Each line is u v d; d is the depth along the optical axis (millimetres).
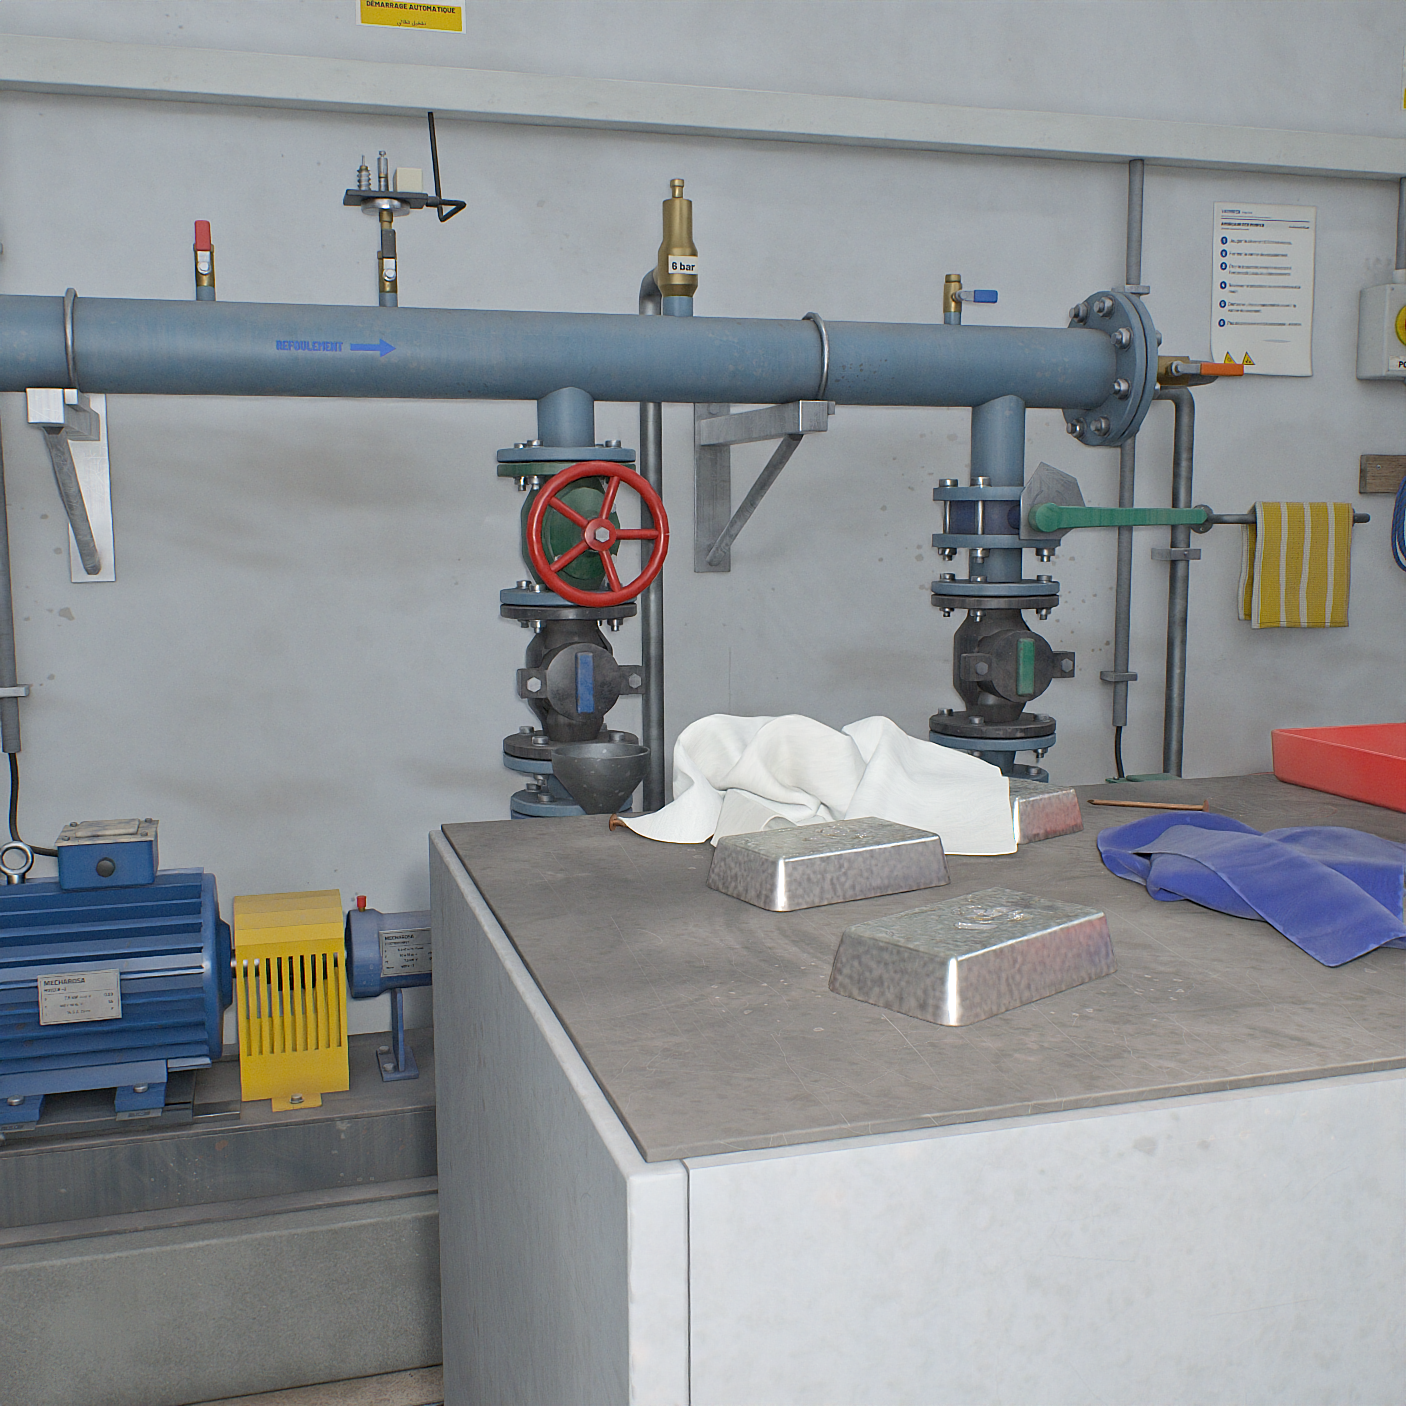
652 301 2184
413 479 2363
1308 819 801
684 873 688
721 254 2455
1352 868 596
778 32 2437
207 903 1920
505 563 2419
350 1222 1845
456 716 2426
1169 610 2713
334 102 2212
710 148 2430
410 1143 1944
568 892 655
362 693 2381
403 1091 1990
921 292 2557
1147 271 2669
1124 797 864
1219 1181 435
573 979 533
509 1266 586
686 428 2474
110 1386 1786
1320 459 2813
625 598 1887
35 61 2096
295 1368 1845
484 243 2350
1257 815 812
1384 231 2792
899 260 2540
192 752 2321
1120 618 2694
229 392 1901
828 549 2567
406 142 2301
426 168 2313
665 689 2517
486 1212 643
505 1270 597
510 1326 590
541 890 658
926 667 2643
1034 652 2173
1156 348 2148
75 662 2260
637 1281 388
